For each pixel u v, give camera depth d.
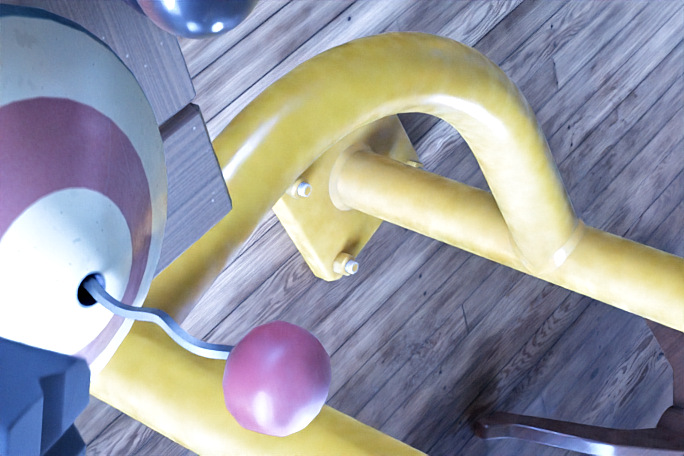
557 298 2.559
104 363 0.548
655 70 2.594
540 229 1.691
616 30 2.456
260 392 0.401
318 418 1.080
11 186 0.458
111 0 0.636
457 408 2.412
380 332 2.188
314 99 1.324
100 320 0.477
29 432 0.123
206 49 1.756
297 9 1.856
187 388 1.140
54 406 0.129
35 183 0.462
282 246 1.963
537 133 1.605
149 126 0.529
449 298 2.302
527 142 1.592
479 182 2.275
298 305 2.024
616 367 2.804
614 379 2.811
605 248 1.703
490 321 2.413
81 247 0.463
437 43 1.449
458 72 1.460
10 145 0.461
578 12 2.352
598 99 2.475
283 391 0.402
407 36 1.428
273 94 1.324
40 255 0.457
